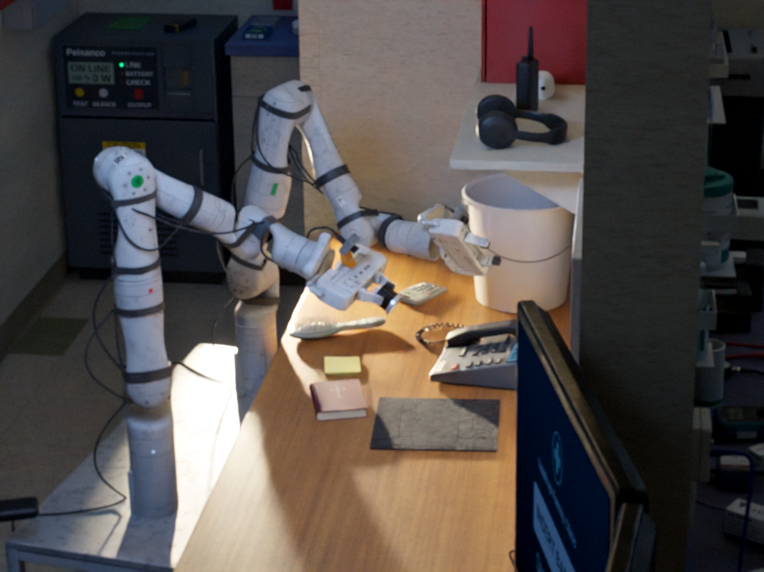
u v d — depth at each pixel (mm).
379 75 4545
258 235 3388
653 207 1741
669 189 1734
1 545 4443
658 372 1797
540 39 3850
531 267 3975
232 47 5782
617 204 1744
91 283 6161
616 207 1745
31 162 5798
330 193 3693
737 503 2750
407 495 3204
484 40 3861
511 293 4002
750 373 3332
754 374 3327
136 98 5925
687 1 1673
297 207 5970
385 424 3472
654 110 1710
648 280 1766
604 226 1753
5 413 5171
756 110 4143
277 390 3628
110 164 3182
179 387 3983
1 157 5510
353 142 4609
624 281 1769
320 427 3467
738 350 3434
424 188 4630
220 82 5957
